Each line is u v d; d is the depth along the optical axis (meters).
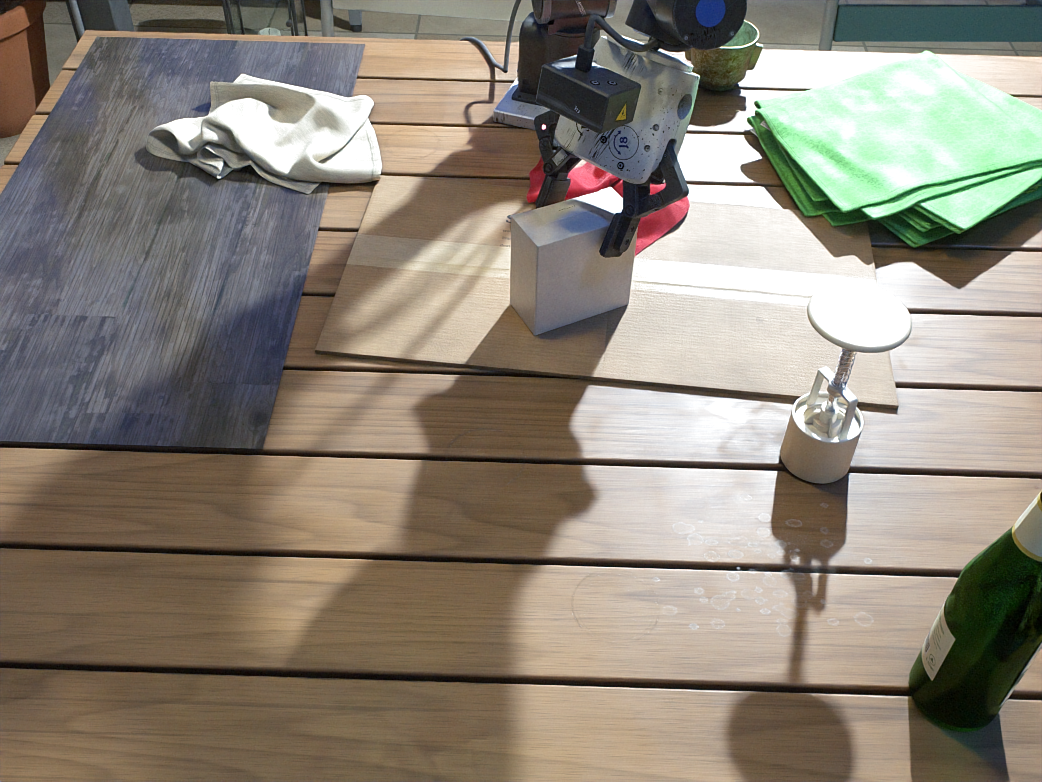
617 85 0.842
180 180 1.160
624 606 0.798
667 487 0.878
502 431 0.917
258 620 0.785
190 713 0.733
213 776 0.703
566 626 0.785
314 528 0.843
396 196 1.141
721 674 0.760
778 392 0.948
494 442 0.908
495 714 0.736
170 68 1.322
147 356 0.971
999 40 1.734
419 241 1.088
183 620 0.784
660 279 1.053
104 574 0.810
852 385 0.956
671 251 1.084
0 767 0.704
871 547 0.839
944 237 1.115
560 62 0.860
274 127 1.222
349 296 1.028
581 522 0.851
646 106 0.888
